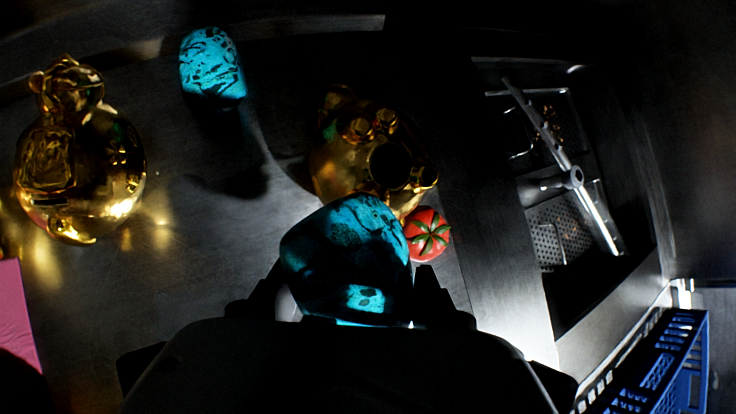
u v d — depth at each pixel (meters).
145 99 0.257
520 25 0.473
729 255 0.443
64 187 0.144
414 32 0.382
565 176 0.530
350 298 0.124
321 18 0.317
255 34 0.299
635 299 0.505
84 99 0.155
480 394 0.060
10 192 0.194
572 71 0.691
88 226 0.168
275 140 0.300
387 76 0.357
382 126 0.216
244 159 0.287
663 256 0.576
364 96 0.342
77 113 0.154
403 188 0.232
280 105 0.306
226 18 0.276
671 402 0.548
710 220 0.476
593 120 0.685
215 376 0.059
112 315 0.224
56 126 0.142
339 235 0.120
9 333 0.176
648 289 0.531
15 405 0.164
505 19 0.460
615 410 0.395
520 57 0.456
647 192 0.572
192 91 0.221
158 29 0.249
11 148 0.197
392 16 0.373
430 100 0.374
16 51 0.187
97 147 0.160
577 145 0.673
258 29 0.296
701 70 0.419
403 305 0.134
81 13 0.217
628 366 0.477
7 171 0.194
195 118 0.274
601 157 0.693
